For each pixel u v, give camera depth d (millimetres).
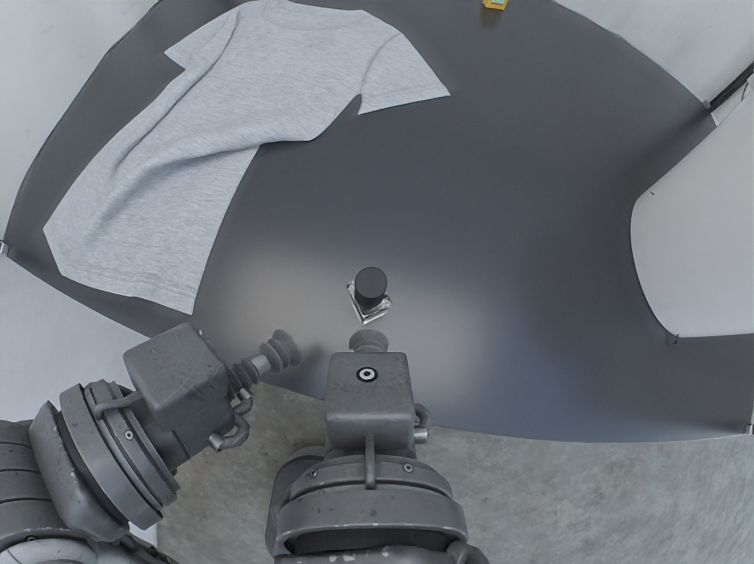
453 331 280
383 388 113
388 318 279
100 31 301
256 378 157
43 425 67
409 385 116
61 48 228
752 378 296
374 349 183
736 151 136
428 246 296
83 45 278
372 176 308
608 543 918
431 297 285
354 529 77
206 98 318
